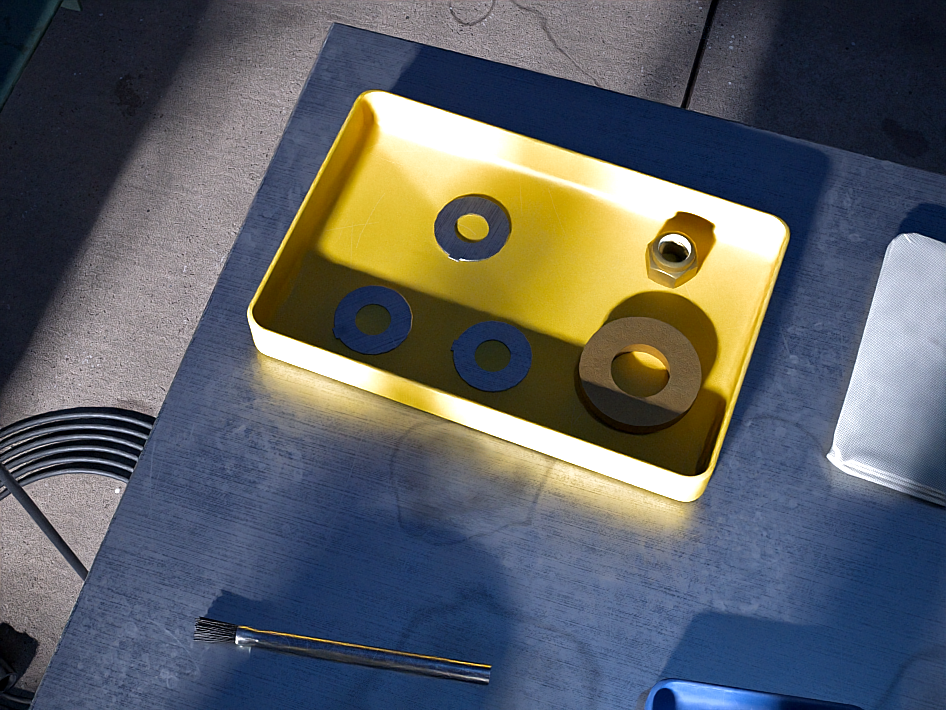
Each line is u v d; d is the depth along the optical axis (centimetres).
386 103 83.1
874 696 70.5
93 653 71.1
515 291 80.1
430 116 82.6
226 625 71.0
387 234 81.7
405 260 81.0
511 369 77.8
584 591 72.8
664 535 74.2
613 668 71.0
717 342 78.8
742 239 81.4
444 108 86.2
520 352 78.2
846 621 72.2
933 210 83.2
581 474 75.7
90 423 163.3
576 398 77.2
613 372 77.9
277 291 79.1
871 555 73.8
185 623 71.9
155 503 74.7
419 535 74.1
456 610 72.3
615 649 71.5
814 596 72.8
